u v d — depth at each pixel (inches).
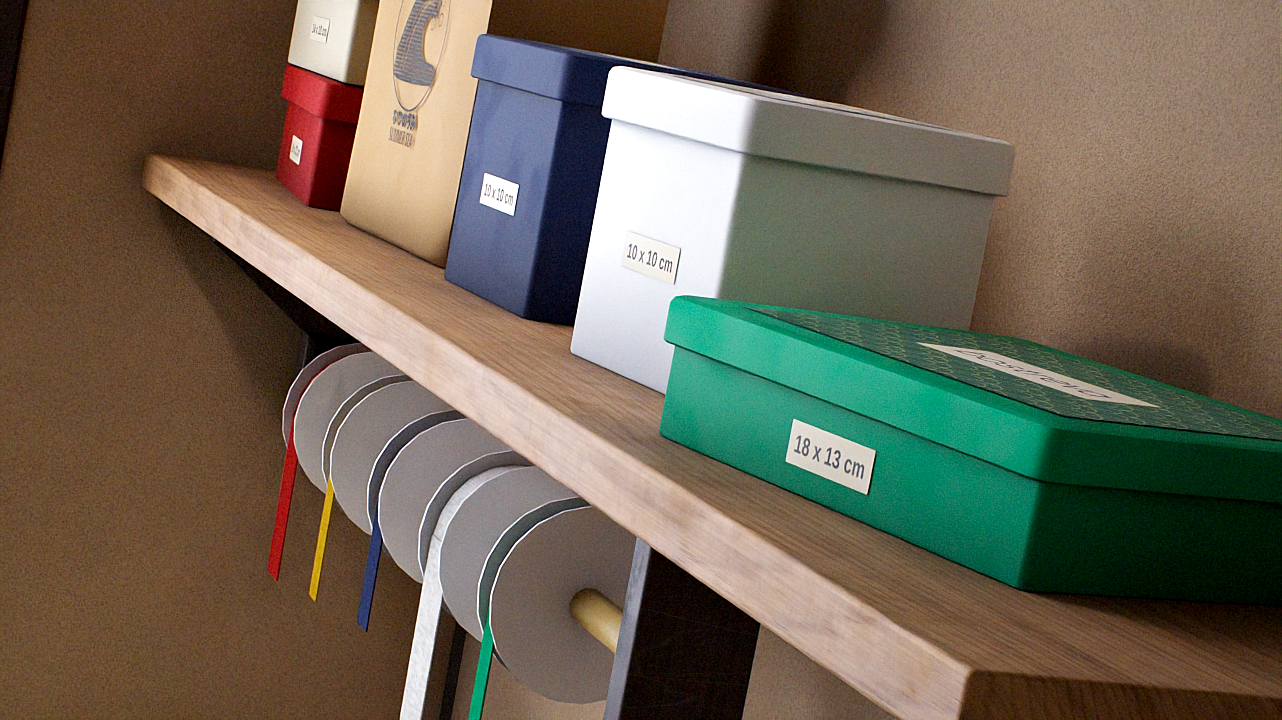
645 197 38.34
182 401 63.14
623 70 39.05
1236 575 29.08
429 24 50.17
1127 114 40.69
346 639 65.36
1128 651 25.61
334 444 56.27
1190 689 24.41
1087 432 27.54
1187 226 38.76
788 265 36.67
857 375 30.07
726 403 32.39
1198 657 25.91
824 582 26.51
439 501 50.00
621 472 31.80
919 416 29.08
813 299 36.93
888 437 29.73
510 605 45.98
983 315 44.11
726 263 36.29
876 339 32.28
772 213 36.43
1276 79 37.07
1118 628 26.66
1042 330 42.27
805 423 31.01
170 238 62.42
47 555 62.71
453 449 52.97
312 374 60.48
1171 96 39.58
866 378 29.93
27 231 61.34
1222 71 38.38
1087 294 41.13
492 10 47.51
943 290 37.79
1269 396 36.31
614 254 38.96
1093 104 41.67
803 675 48.53
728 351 32.22
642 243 38.24
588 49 48.38
